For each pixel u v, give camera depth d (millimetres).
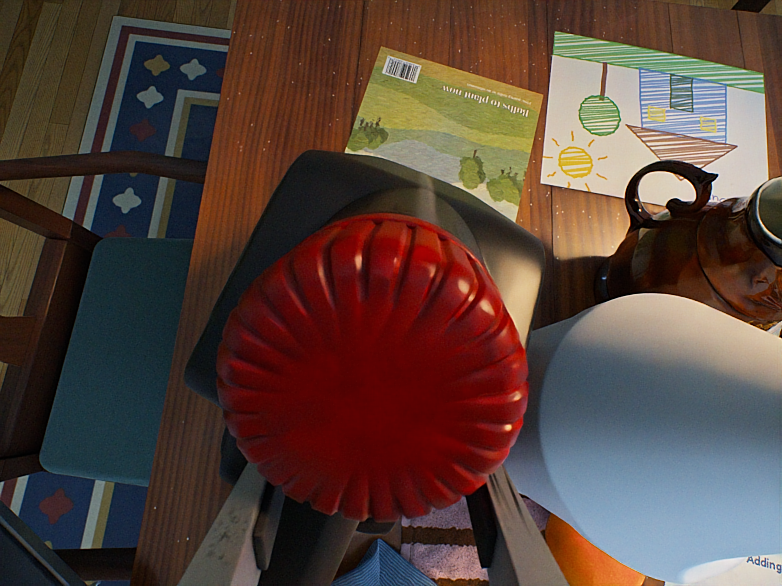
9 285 1144
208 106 1309
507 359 69
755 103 533
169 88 1312
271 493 88
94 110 1274
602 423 199
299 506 129
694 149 508
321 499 79
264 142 466
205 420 396
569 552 336
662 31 549
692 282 328
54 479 1043
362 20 514
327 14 512
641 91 521
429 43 515
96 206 1208
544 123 502
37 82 1285
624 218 482
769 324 325
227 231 440
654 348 198
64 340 703
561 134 500
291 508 130
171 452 387
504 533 79
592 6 549
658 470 178
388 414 72
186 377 120
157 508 376
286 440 75
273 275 68
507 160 481
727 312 320
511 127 491
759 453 151
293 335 69
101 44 1333
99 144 1251
